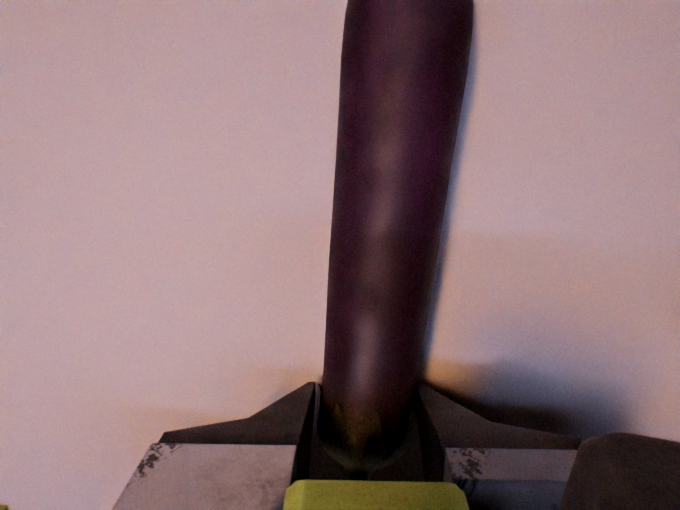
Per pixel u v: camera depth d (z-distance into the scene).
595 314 0.205
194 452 0.127
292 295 0.209
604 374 0.203
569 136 0.211
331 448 0.168
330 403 0.171
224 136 0.215
